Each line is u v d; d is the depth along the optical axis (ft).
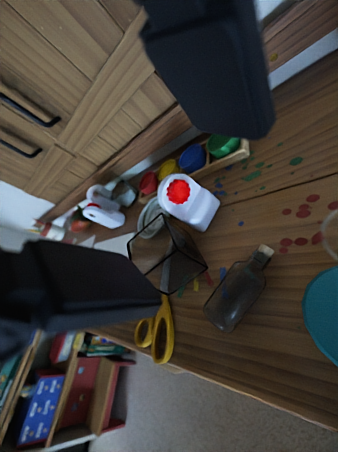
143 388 4.222
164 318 0.906
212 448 2.945
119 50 0.945
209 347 0.744
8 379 3.240
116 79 1.067
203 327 0.794
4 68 1.132
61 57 1.037
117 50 0.946
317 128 0.808
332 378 0.496
